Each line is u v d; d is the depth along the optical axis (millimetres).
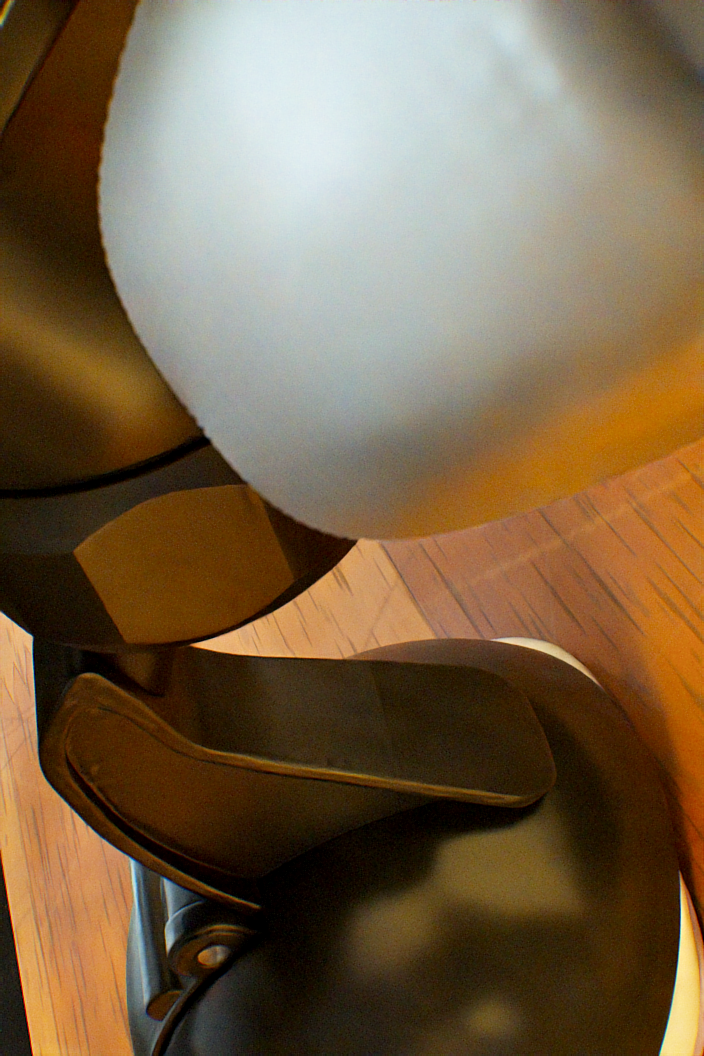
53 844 224
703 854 132
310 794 121
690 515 151
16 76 62
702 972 125
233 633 209
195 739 111
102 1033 193
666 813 131
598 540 160
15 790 241
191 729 112
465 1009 118
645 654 147
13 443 78
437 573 179
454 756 123
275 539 84
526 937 120
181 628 88
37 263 71
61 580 83
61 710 105
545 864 123
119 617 86
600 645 153
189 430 80
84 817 114
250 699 119
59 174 71
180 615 87
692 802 135
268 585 87
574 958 120
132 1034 141
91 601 84
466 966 119
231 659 122
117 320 74
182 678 116
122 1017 191
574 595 159
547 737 131
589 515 162
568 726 134
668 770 139
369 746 120
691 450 154
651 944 123
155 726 109
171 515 82
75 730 109
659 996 122
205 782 117
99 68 72
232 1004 125
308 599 198
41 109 70
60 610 86
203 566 85
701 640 143
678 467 155
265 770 115
